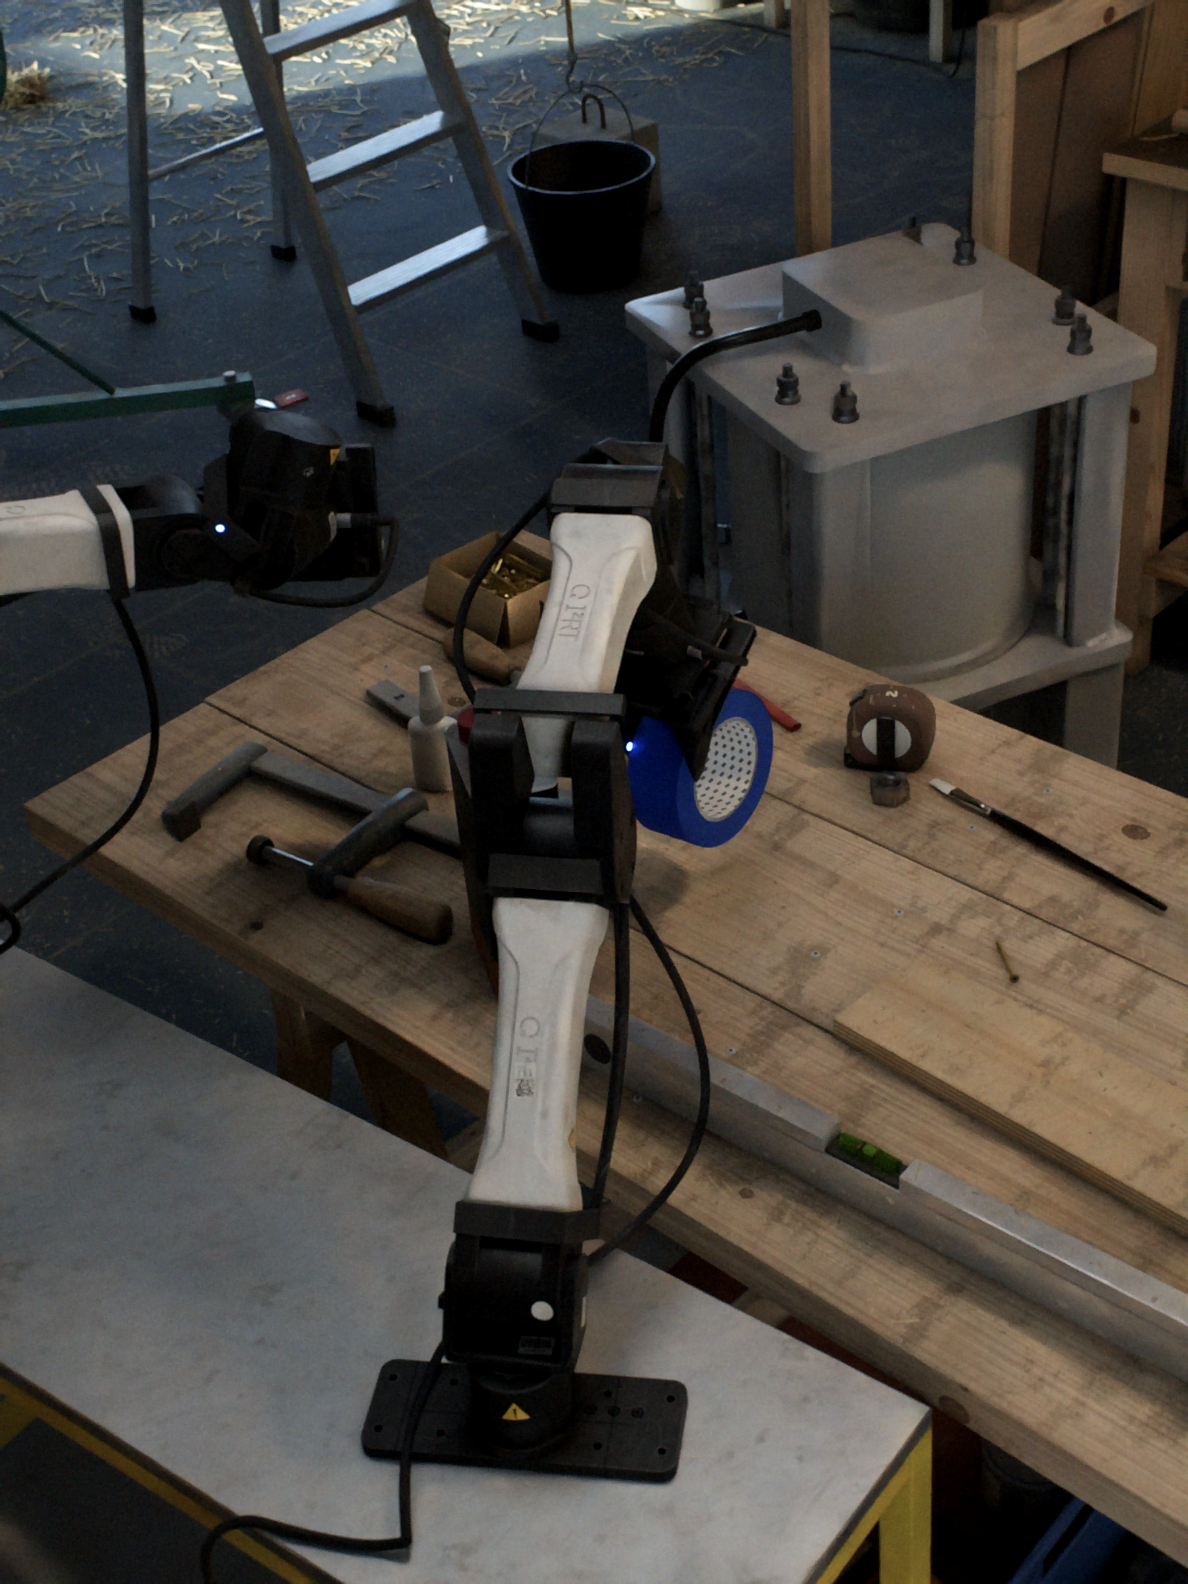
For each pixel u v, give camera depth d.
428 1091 2.779
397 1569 1.355
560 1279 1.353
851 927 1.769
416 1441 1.417
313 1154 1.643
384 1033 1.717
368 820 1.877
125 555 1.557
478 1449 1.409
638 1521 1.370
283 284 4.866
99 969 3.016
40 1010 1.796
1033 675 2.559
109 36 6.356
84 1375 1.492
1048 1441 1.368
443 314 4.684
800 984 1.718
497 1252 1.361
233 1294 1.539
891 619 2.512
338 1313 1.519
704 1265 2.388
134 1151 1.659
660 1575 1.339
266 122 4.125
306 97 5.846
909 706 1.892
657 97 5.669
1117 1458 1.353
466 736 1.662
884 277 2.457
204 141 5.626
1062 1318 1.440
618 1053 1.431
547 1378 1.376
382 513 4.000
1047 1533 1.901
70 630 3.742
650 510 1.474
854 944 1.752
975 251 2.644
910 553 2.464
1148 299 3.077
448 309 4.703
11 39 6.397
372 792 1.930
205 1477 1.419
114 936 3.071
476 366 4.469
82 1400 1.475
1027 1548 2.087
